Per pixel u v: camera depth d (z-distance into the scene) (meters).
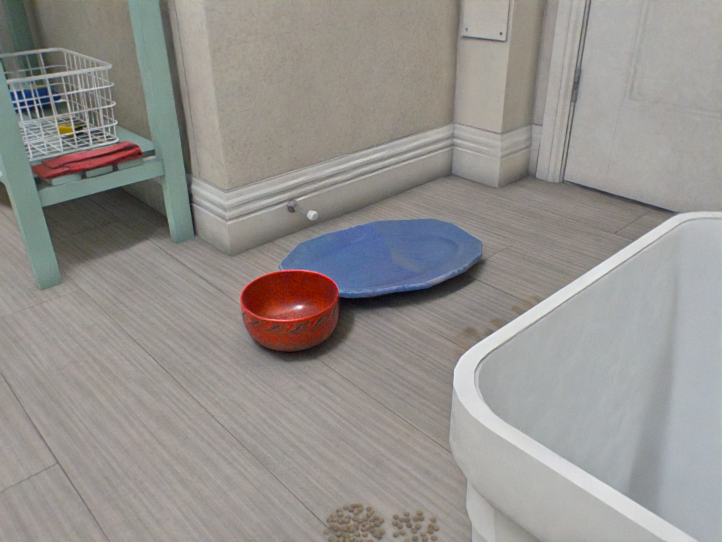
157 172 1.192
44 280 1.112
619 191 1.441
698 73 1.236
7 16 1.615
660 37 1.267
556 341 0.351
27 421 0.816
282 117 1.206
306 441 0.777
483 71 1.453
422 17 1.368
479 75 1.465
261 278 0.981
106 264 1.199
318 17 1.182
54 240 1.296
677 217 0.440
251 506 0.691
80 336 0.987
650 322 0.450
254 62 1.122
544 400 0.365
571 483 0.233
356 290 1.029
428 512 0.680
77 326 1.012
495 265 1.173
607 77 1.372
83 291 1.110
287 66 1.173
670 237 0.424
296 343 0.893
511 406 0.337
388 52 1.336
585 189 1.504
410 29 1.356
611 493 0.228
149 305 1.065
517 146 1.519
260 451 0.763
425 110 1.482
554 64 1.437
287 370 0.903
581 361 0.385
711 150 1.263
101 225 1.360
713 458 0.502
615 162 1.425
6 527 0.671
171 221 1.258
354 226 1.230
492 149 1.495
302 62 1.193
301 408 0.831
